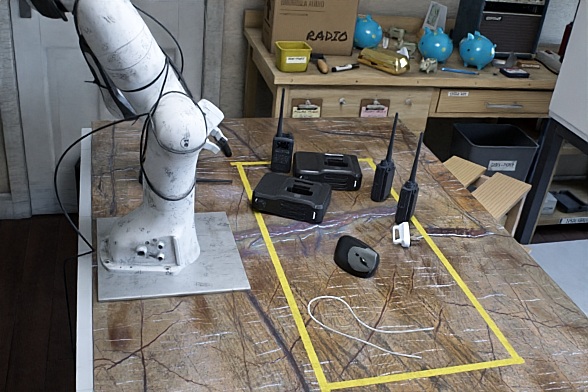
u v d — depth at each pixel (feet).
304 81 7.357
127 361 3.906
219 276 4.684
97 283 4.517
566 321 4.653
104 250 4.761
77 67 8.685
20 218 9.561
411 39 9.153
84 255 4.797
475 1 8.399
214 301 4.480
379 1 9.200
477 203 6.075
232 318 4.346
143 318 4.255
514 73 8.086
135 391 3.708
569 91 7.589
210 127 5.453
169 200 4.439
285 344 4.179
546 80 8.175
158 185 4.404
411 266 5.077
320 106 7.677
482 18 8.403
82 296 4.395
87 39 3.808
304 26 7.823
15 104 8.688
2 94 8.549
